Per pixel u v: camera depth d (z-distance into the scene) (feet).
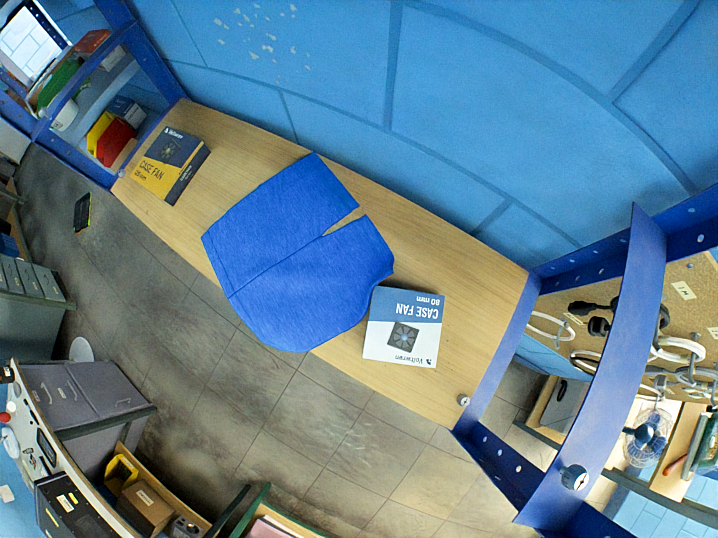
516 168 0.939
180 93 1.703
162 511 2.756
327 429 4.219
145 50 1.202
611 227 0.835
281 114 1.509
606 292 1.114
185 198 1.459
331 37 0.812
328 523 3.757
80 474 1.578
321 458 4.091
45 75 1.314
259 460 4.054
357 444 4.156
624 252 0.789
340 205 1.418
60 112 0.961
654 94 0.356
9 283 2.663
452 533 3.650
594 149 0.636
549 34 0.437
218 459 4.023
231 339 4.559
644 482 1.733
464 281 1.341
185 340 4.540
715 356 0.696
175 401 4.260
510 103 0.707
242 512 3.755
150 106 2.661
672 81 0.290
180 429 4.130
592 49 0.393
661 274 0.542
